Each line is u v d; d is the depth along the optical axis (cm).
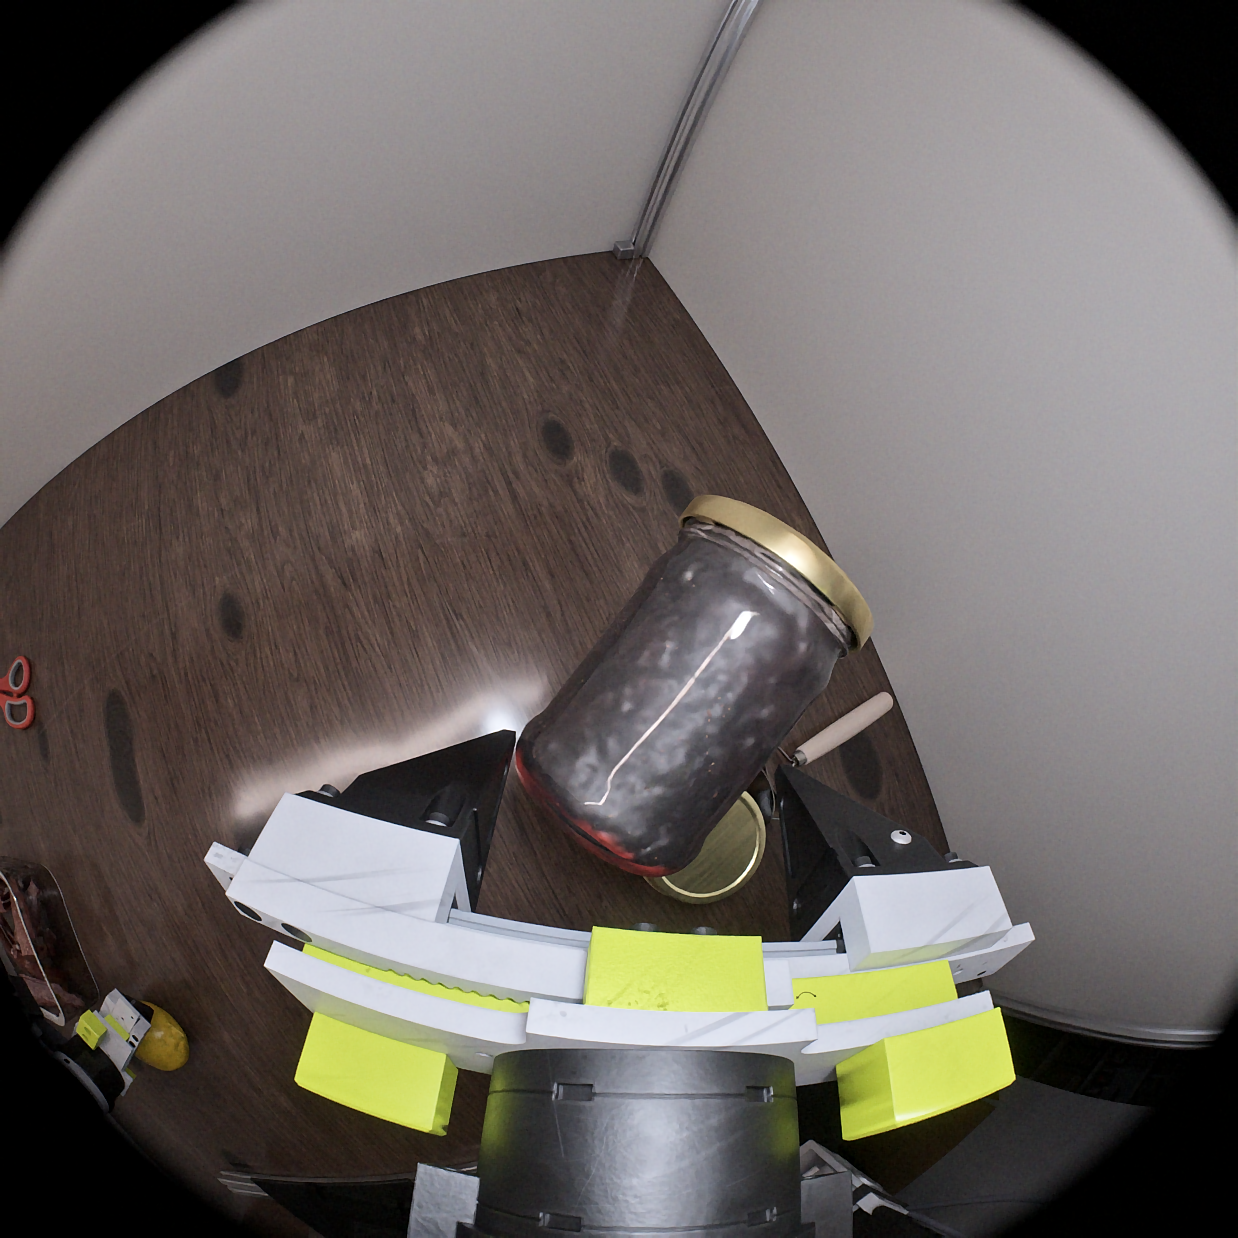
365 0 11.1
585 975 7.6
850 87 21.1
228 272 29.8
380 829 9.7
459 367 45.2
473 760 13.9
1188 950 15.6
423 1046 7.4
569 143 35.2
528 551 42.8
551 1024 6.0
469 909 11.3
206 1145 17.2
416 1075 6.9
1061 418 23.3
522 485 44.0
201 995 26.1
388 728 37.2
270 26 8.7
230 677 34.5
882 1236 9.7
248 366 40.1
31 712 25.6
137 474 34.9
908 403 34.3
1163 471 17.5
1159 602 20.3
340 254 36.3
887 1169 66.2
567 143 35.1
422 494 41.8
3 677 24.4
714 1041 6.0
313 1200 17.1
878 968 8.9
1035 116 11.8
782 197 33.8
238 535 37.0
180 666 33.3
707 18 22.1
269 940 30.2
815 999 8.3
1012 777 36.2
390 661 38.3
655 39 24.3
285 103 17.4
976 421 29.6
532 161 35.9
